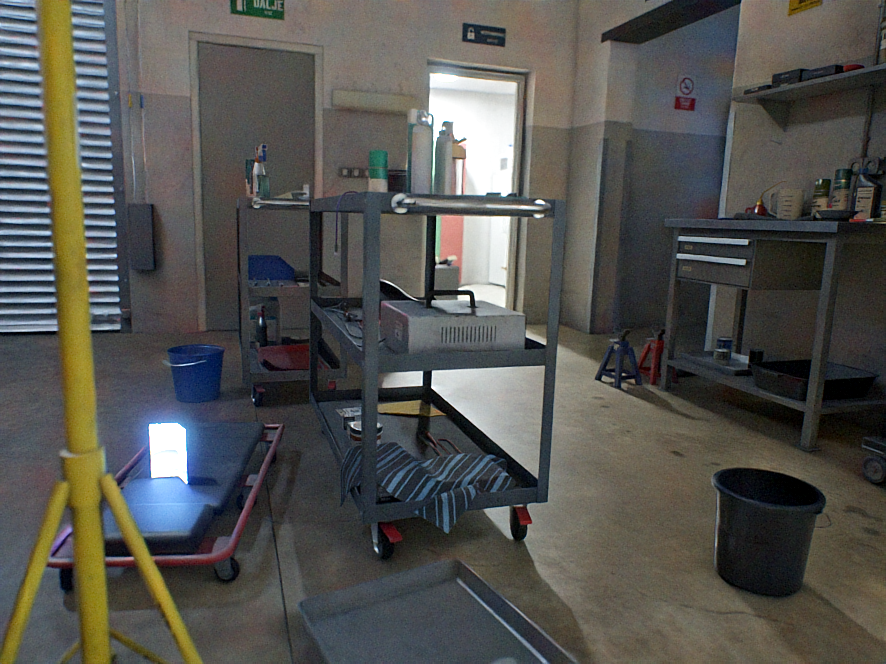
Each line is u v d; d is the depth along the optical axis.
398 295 2.390
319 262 3.712
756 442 2.634
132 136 4.291
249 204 2.727
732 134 3.592
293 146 4.645
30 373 3.349
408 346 1.570
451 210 1.512
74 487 0.956
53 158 0.885
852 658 1.319
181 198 4.448
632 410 3.031
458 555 1.673
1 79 4.048
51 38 0.859
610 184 4.913
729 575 1.578
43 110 0.880
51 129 0.878
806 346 3.167
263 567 1.587
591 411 2.994
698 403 3.188
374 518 1.581
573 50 5.165
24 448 2.313
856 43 2.881
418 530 1.800
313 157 4.702
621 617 1.432
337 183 4.762
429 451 2.066
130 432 2.514
